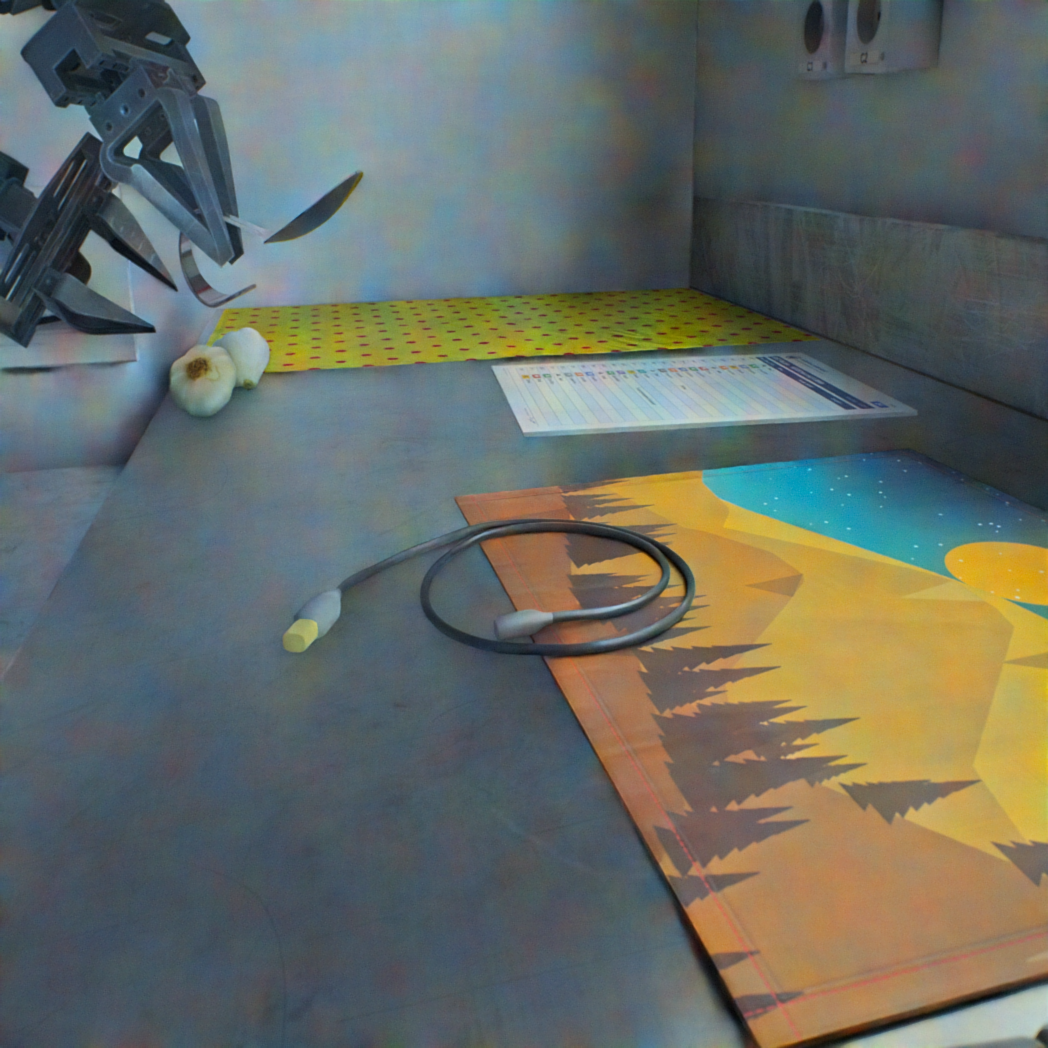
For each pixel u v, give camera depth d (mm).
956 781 301
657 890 263
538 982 234
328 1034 221
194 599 434
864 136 956
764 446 642
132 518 530
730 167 1267
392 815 293
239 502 552
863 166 961
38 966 240
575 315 1127
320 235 1297
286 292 1304
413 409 741
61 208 811
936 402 744
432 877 268
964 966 234
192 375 715
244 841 283
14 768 317
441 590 440
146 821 292
